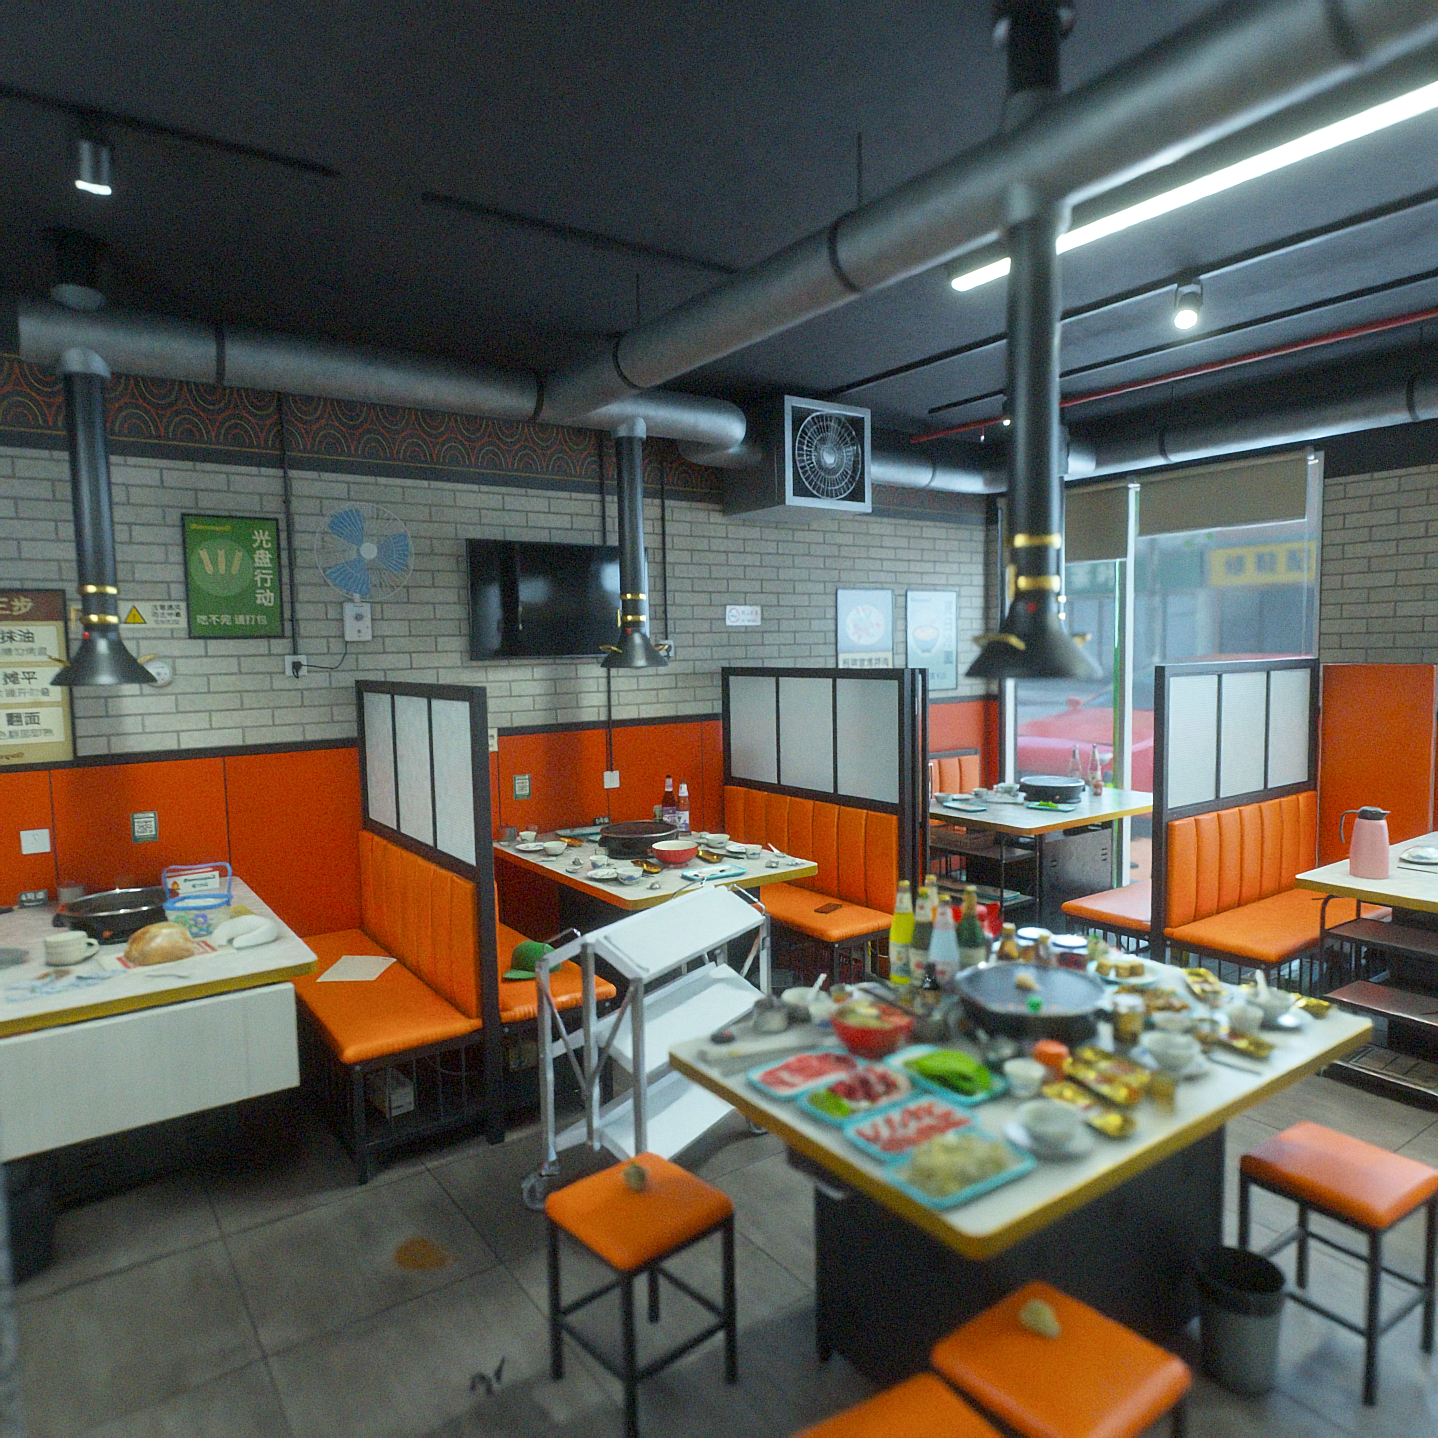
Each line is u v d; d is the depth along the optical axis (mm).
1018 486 2184
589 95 2380
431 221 3061
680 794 4766
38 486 3685
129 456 3847
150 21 2070
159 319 3209
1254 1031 2256
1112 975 2668
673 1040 2926
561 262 3407
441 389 3726
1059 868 5301
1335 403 4533
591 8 2056
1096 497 6051
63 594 3739
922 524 6398
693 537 5383
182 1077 2723
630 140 2595
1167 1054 2047
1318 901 4451
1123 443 5407
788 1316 2454
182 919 3178
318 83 2307
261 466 4120
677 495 5308
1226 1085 2018
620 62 2248
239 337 3329
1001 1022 2187
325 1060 3398
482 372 3807
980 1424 1552
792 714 5026
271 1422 2148
